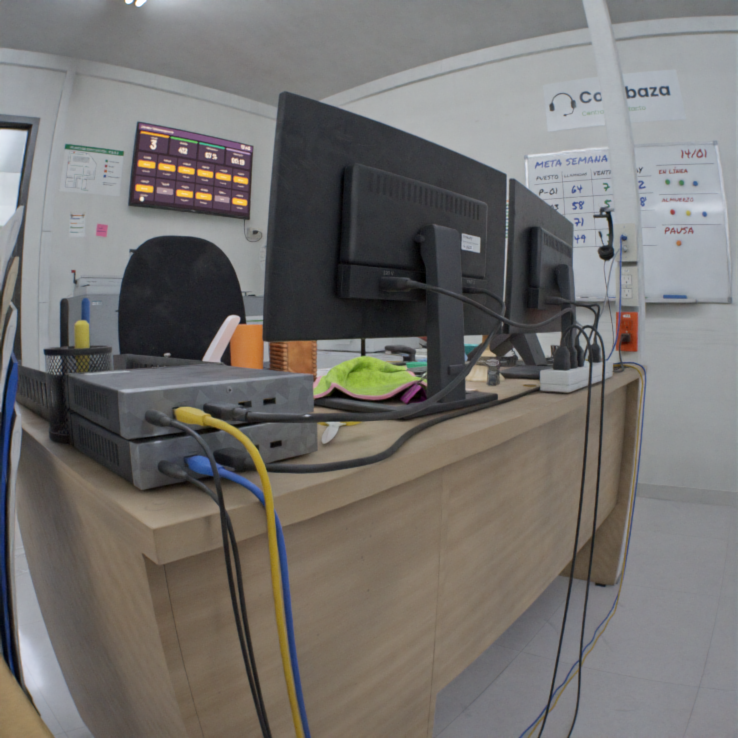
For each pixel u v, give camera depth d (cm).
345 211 63.5
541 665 111.6
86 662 53.5
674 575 148.3
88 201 265.2
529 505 87.3
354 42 268.3
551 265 109.2
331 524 47.4
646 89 216.0
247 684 39.2
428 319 70.9
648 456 232.5
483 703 98.6
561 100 247.9
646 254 227.6
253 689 30.8
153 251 156.4
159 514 30.5
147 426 34.9
